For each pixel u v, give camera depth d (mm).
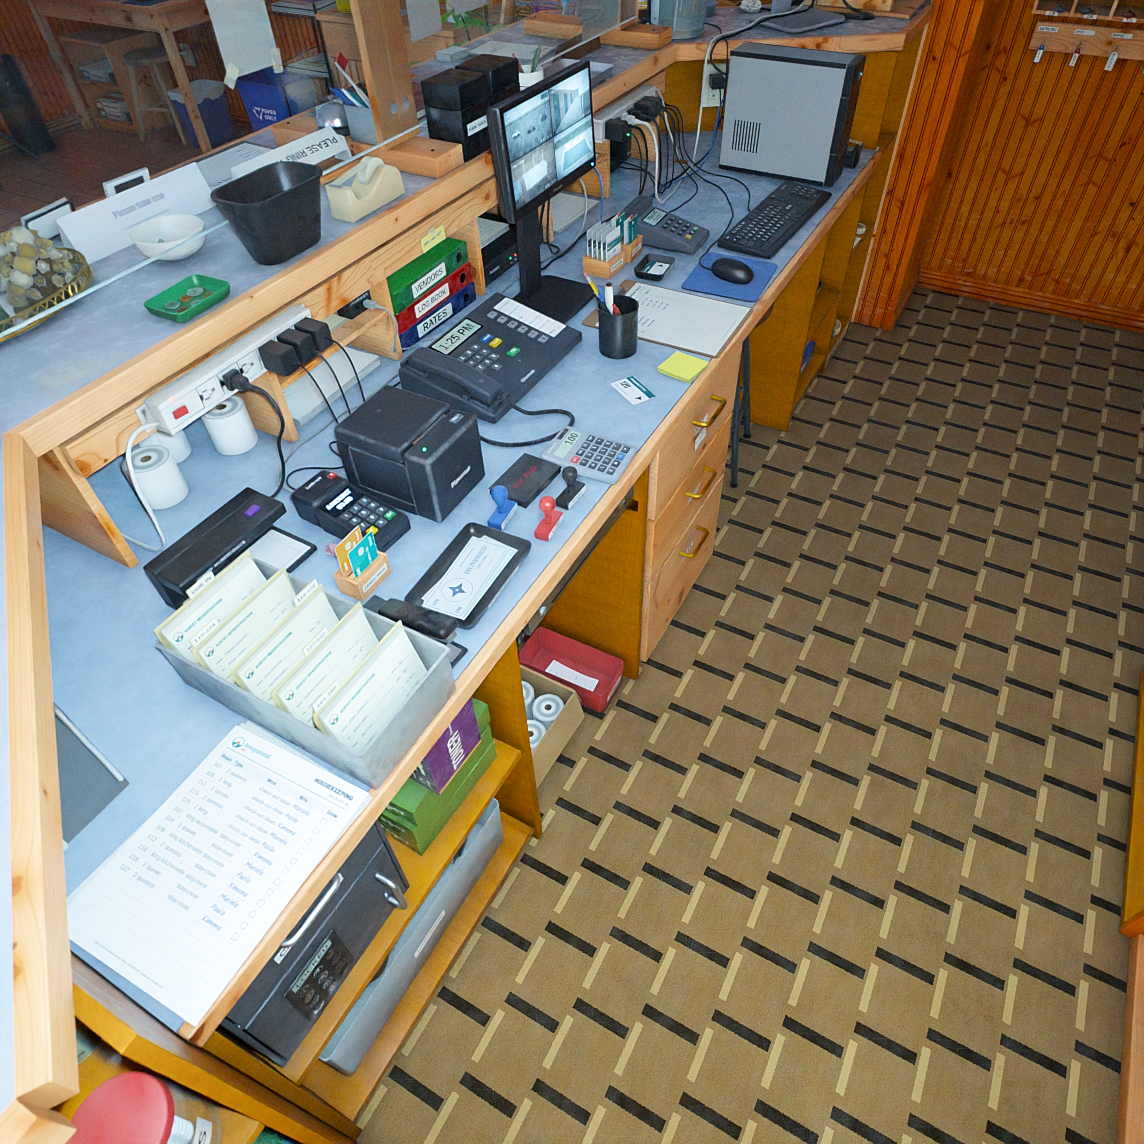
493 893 1552
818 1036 1436
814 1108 1360
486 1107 1371
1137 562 2233
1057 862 1647
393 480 1239
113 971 811
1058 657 2011
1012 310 3219
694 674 1998
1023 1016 1451
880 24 2248
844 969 1513
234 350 1197
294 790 943
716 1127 1345
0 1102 486
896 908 1589
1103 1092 1368
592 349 1625
